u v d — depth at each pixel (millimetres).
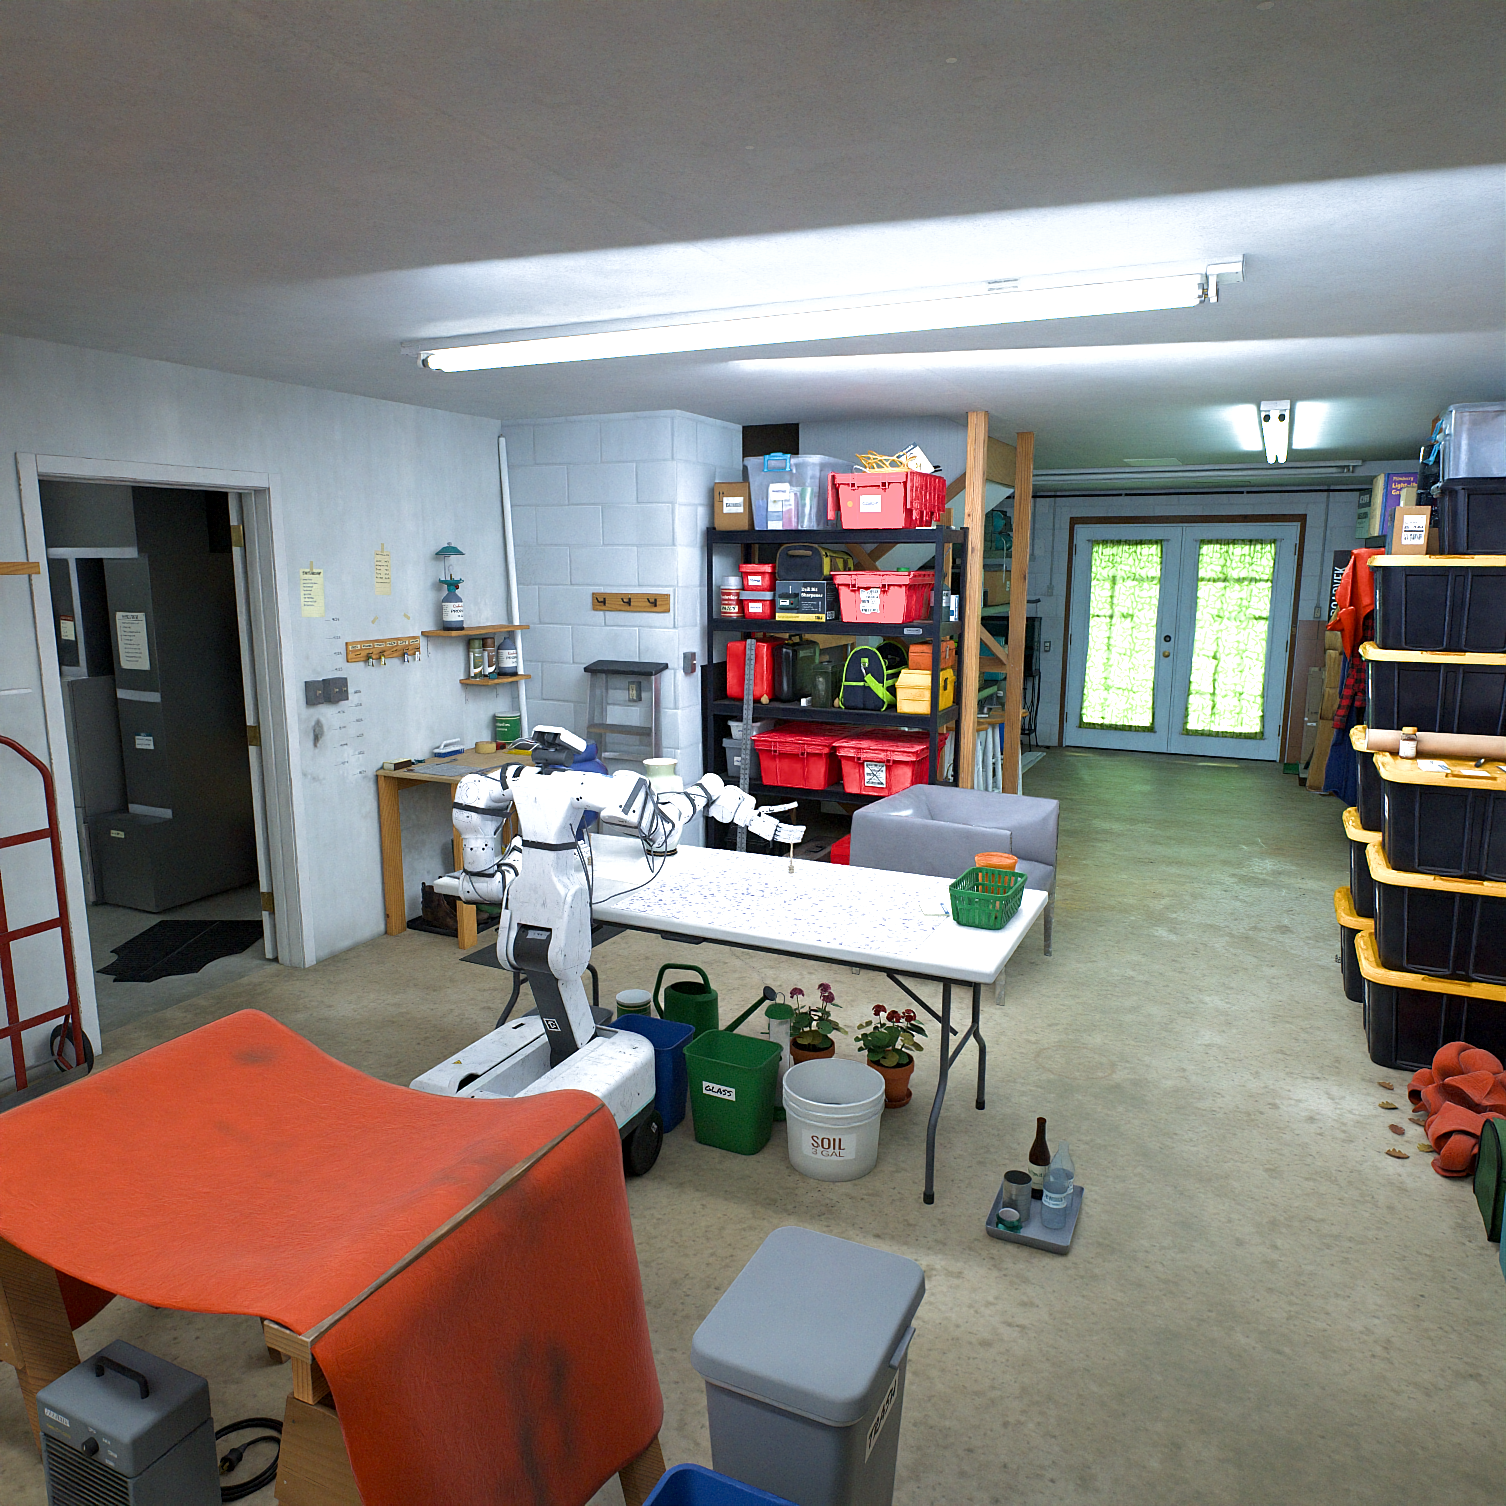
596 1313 2020
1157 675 10014
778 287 2886
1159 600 9903
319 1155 2118
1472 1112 3254
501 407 5224
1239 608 9626
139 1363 1999
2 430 3515
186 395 4089
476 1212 1817
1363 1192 3126
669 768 3815
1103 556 10039
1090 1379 2413
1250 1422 2293
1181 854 6684
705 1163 3270
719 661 5913
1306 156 1935
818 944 3003
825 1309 1798
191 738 5604
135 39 1504
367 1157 2097
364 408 4877
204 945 5065
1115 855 6659
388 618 5110
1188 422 5751
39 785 3712
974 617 5520
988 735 7192
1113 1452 2216
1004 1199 2995
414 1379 1625
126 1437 1833
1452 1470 2173
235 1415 2307
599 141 1873
